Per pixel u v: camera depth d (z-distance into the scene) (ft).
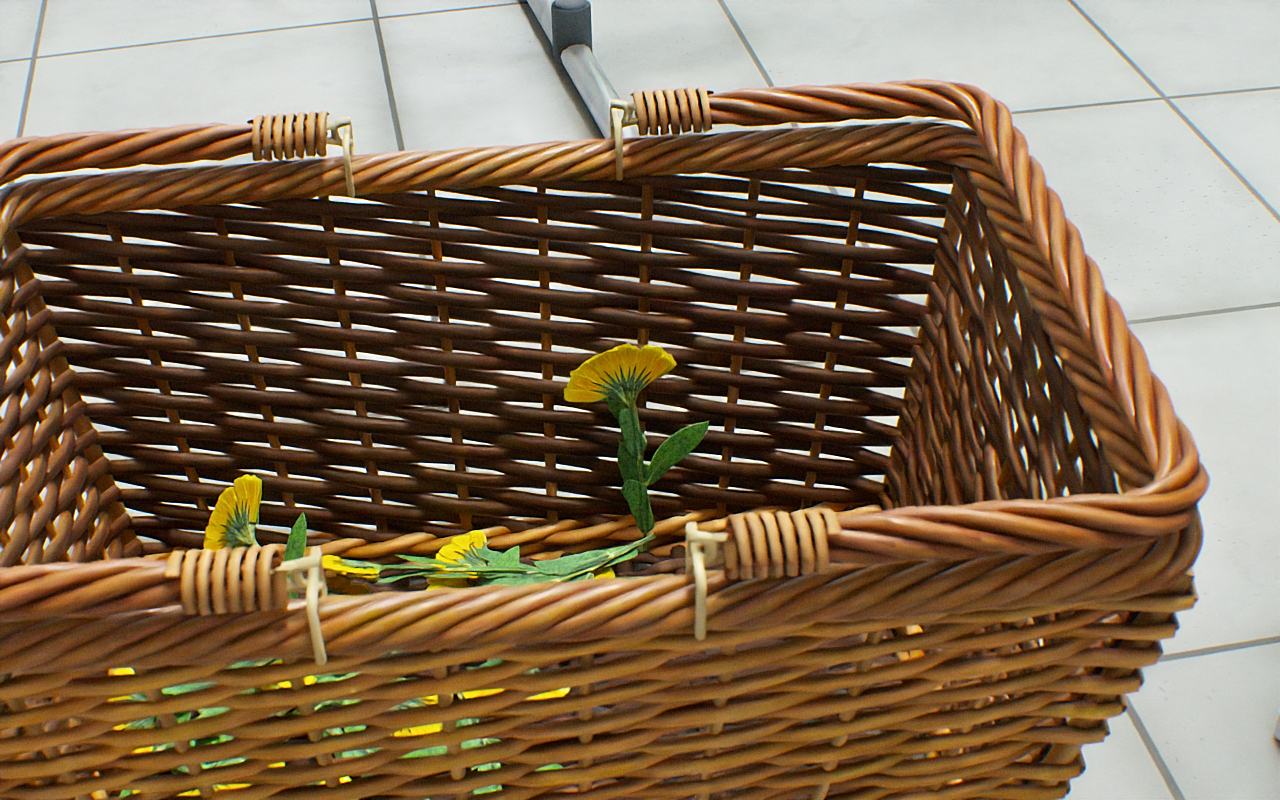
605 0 5.366
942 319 3.112
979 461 2.867
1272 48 4.965
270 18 5.373
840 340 3.183
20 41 5.341
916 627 3.053
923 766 2.446
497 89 4.918
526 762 2.381
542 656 2.204
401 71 5.036
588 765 2.403
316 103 4.901
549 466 3.269
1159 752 2.900
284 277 3.095
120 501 3.245
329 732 2.900
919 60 4.964
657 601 2.128
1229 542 3.304
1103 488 2.394
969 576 2.137
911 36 5.090
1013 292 2.769
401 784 2.420
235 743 2.317
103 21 5.424
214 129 2.961
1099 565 2.136
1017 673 2.621
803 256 3.128
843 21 5.186
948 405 3.044
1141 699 2.997
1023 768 2.470
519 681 2.249
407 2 5.418
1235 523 3.347
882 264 3.144
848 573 2.150
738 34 5.139
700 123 2.976
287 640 2.121
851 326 3.189
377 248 3.082
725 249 3.103
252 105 4.910
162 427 3.196
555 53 4.940
